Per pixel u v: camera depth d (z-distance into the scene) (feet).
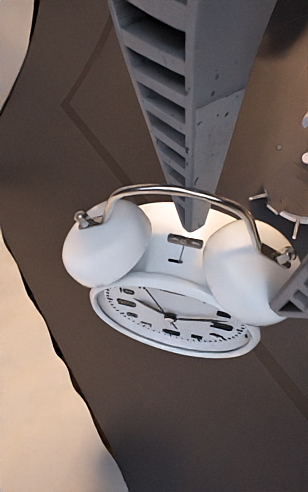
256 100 1.256
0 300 1.964
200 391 1.402
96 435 1.761
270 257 0.334
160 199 1.529
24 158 2.205
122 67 1.674
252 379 1.265
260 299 0.319
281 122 1.200
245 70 0.231
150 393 1.562
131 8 0.241
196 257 0.418
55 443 1.553
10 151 2.315
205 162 0.282
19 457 1.418
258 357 1.252
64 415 1.687
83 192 1.847
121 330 0.641
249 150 1.275
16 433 1.482
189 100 0.219
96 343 1.782
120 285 0.432
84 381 1.841
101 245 0.359
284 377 1.192
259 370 1.249
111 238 0.359
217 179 0.322
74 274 0.385
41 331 1.991
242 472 1.294
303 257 1.157
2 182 2.376
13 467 1.388
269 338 1.228
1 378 1.610
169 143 0.285
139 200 1.604
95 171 1.789
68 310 1.923
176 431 1.473
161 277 0.403
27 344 1.852
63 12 1.940
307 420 1.152
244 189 1.288
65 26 1.937
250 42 0.215
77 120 1.880
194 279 0.405
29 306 2.090
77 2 1.865
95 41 1.793
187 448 1.439
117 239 0.358
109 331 1.724
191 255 0.418
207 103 0.228
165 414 1.510
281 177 1.047
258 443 1.252
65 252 0.400
